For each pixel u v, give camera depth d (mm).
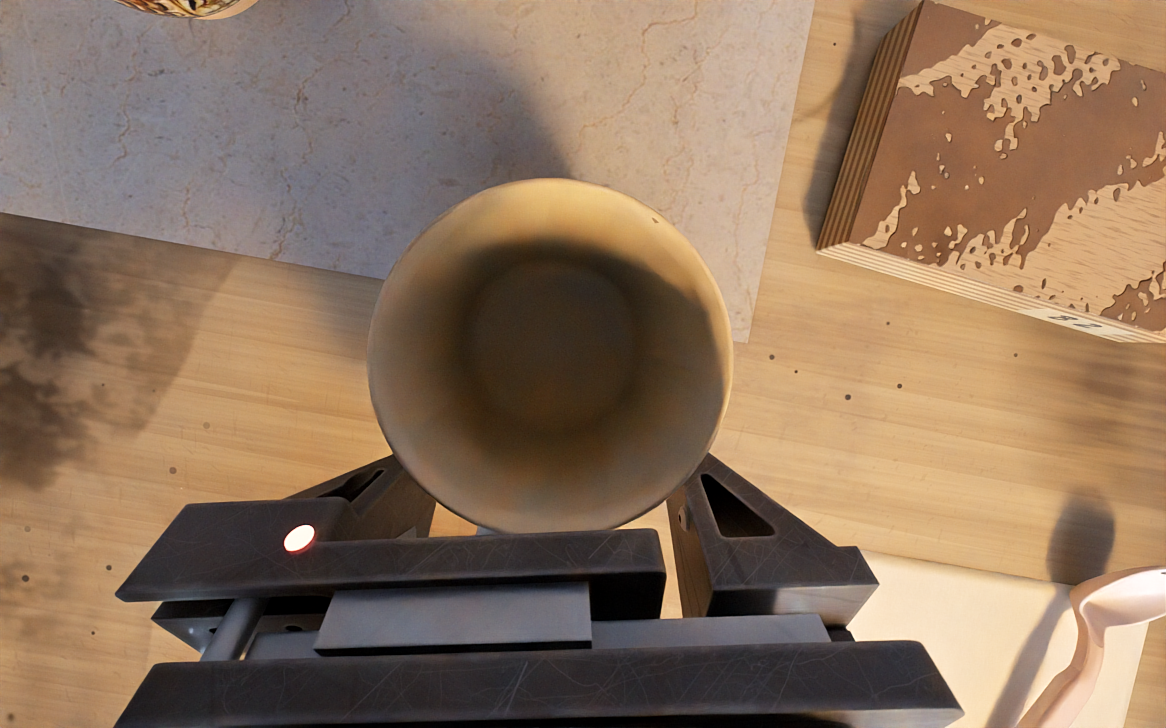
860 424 198
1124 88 170
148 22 185
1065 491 201
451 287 134
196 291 192
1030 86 170
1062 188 172
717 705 50
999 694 205
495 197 93
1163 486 201
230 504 79
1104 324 181
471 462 121
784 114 190
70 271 191
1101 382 199
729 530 109
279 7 186
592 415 187
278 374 194
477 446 135
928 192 171
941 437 199
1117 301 174
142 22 185
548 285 186
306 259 191
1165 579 180
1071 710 189
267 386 194
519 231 124
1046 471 200
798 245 194
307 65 187
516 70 188
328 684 55
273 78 187
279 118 188
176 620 74
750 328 196
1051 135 171
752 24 188
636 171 190
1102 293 174
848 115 192
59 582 197
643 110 189
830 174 193
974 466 200
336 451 196
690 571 102
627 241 115
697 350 110
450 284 131
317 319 193
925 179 171
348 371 194
